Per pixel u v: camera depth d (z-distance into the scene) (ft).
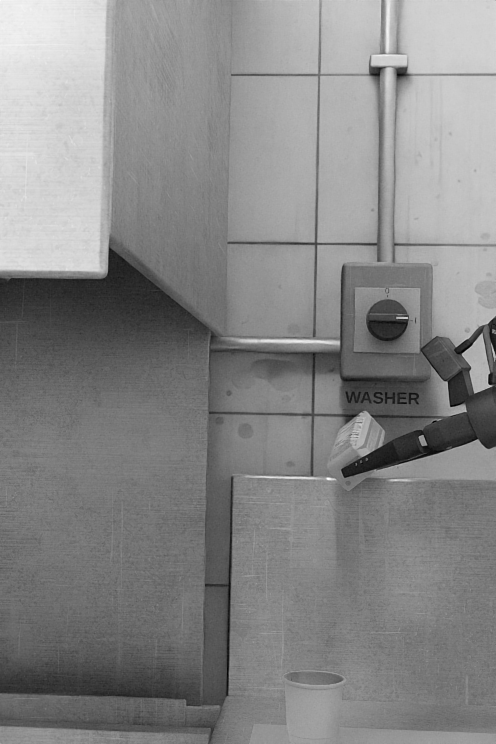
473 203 4.184
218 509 4.201
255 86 4.264
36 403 4.039
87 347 4.035
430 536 4.062
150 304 4.026
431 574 4.056
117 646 3.979
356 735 3.588
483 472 4.137
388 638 4.057
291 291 4.218
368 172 4.218
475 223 4.180
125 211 1.971
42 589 4.007
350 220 4.214
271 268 4.228
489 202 4.180
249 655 4.090
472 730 3.692
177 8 2.589
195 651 3.958
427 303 3.963
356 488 4.090
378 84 4.230
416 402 4.159
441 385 4.162
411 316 3.960
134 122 2.046
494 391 3.562
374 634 4.061
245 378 4.216
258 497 4.114
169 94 2.485
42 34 1.833
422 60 4.222
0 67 1.836
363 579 4.073
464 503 4.059
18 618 4.009
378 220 4.146
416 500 4.072
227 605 4.182
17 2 1.839
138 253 2.115
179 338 4.013
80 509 4.010
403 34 4.232
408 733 3.624
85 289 4.045
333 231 4.217
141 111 2.120
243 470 4.201
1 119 1.832
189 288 2.911
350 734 3.598
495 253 4.170
